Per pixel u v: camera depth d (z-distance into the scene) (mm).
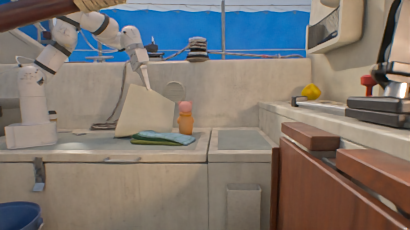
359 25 724
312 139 373
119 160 643
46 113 813
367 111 336
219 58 1528
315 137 372
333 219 291
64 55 915
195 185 679
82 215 713
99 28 852
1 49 1265
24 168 702
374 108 321
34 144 768
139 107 921
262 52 1533
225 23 1494
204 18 1480
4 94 1159
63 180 700
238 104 1145
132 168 682
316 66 1083
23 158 694
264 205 676
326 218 310
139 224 706
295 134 447
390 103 291
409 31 295
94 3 313
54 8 316
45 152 697
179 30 1472
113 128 1096
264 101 1102
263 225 684
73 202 708
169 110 986
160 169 678
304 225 390
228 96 1150
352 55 791
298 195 419
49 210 717
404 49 298
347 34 732
